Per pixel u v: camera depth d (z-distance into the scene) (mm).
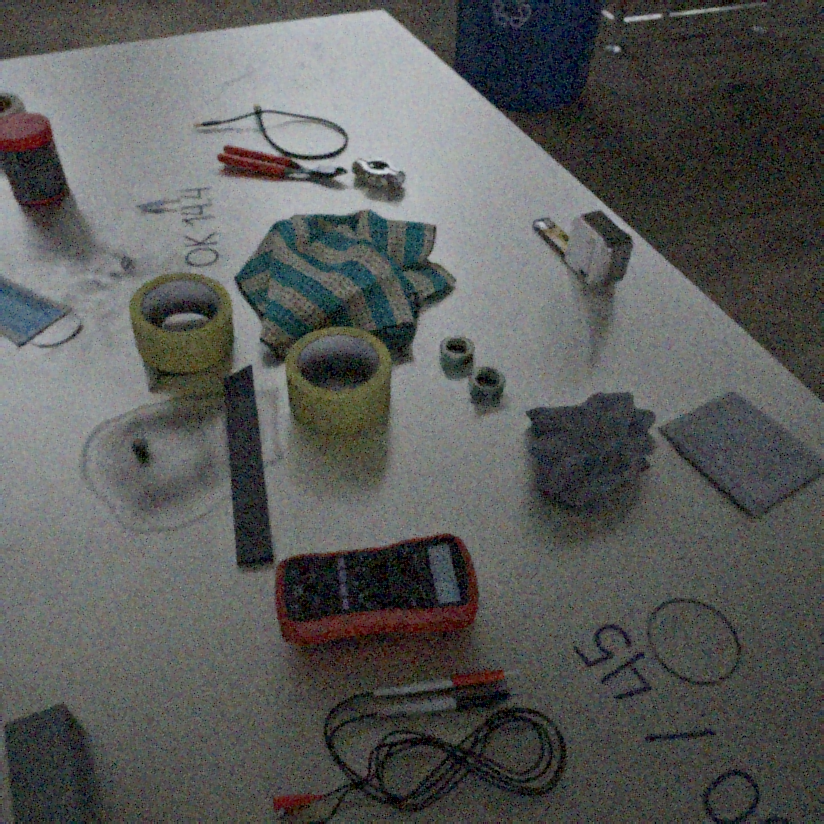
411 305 862
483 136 1172
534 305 888
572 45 2852
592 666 584
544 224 997
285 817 502
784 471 722
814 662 592
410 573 590
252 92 1250
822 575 648
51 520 657
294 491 689
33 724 498
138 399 760
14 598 604
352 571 590
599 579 638
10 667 564
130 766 520
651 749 542
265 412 755
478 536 663
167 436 728
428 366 809
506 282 916
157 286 795
